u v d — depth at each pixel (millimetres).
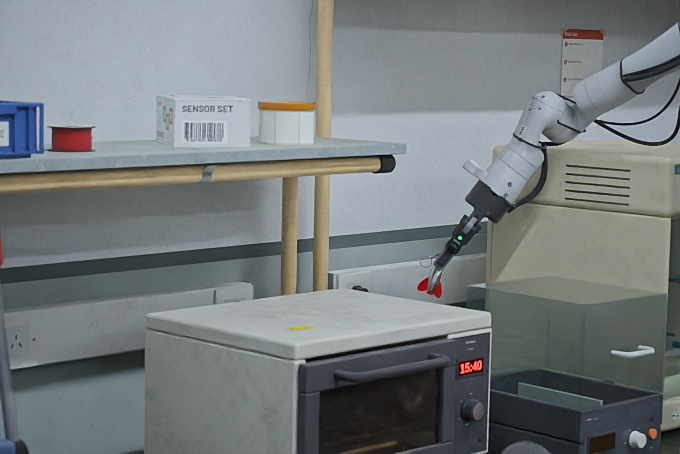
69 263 2637
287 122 2624
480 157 3351
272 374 2295
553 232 3001
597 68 3606
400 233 3199
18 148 2198
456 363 2510
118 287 2713
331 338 2314
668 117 3828
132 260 2729
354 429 2648
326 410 2564
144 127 2720
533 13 3430
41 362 2575
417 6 3171
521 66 3418
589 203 2941
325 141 2738
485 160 3364
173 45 2748
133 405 2760
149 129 2728
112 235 2694
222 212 2862
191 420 2427
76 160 2248
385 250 3172
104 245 2685
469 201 2920
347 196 3083
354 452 2516
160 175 2377
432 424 2520
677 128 2803
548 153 2999
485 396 2570
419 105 3203
